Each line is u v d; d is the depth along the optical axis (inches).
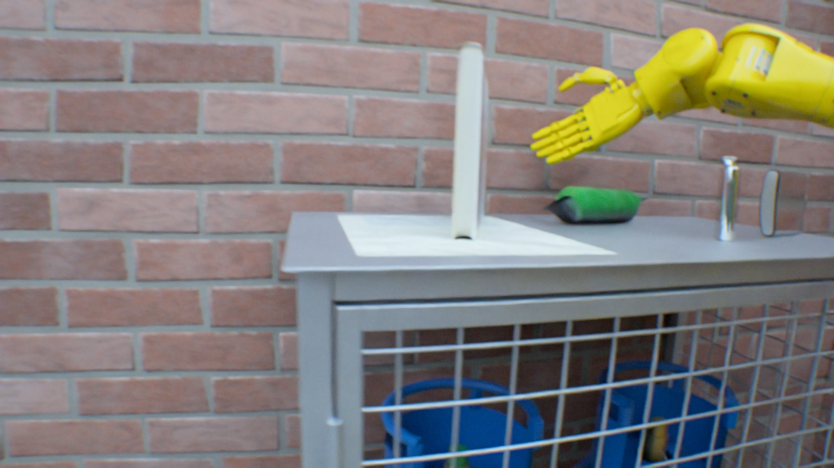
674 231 25.90
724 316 39.08
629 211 28.40
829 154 39.94
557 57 32.57
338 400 14.76
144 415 29.41
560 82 32.82
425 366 33.37
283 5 28.14
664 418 28.53
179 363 29.45
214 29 27.40
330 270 13.70
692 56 23.51
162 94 27.25
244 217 29.28
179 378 29.60
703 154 36.35
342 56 29.36
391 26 29.76
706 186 36.87
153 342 28.90
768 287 18.34
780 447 43.56
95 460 28.92
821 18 37.81
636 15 33.53
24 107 25.42
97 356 28.18
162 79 27.13
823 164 39.89
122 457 29.39
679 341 36.85
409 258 15.57
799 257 17.96
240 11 27.60
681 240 22.10
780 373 27.76
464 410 29.14
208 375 30.07
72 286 27.44
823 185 40.13
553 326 35.11
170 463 30.11
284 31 28.38
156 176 27.72
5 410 27.25
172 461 30.13
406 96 30.67
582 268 16.18
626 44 33.65
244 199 29.14
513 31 31.61
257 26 27.96
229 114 28.29
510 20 31.47
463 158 19.49
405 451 28.16
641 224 29.18
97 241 27.45
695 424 29.95
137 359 28.90
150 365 29.02
